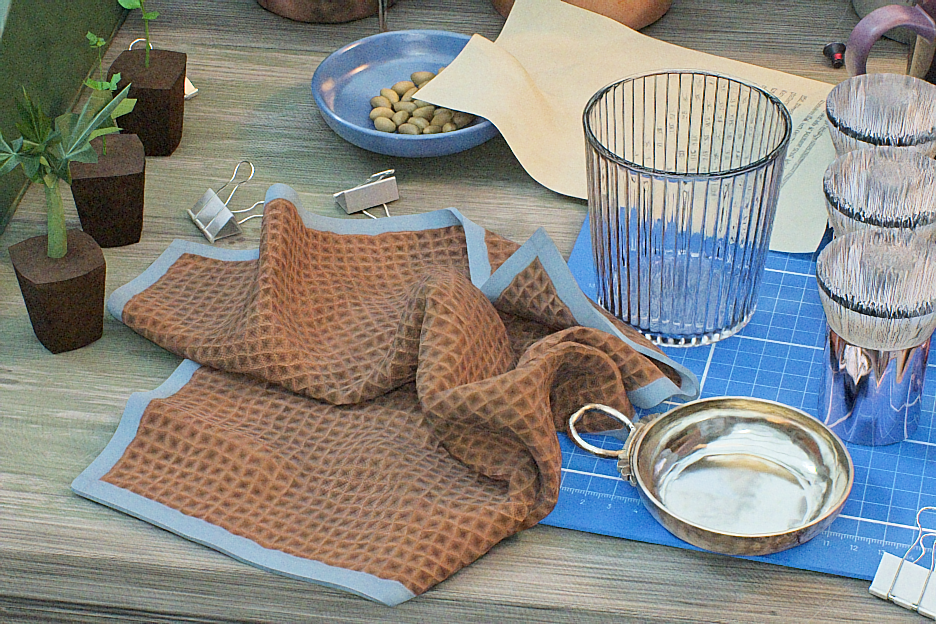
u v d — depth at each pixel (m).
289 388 0.884
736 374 0.899
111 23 1.121
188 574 0.818
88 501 0.846
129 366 0.913
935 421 0.874
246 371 0.889
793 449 0.853
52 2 1.028
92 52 1.094
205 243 0.983
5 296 0.953
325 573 0.805
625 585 0.807
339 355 0.901
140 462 0.856
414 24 1.142
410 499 0.820
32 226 0.995
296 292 0.925
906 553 0.795
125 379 0.906
